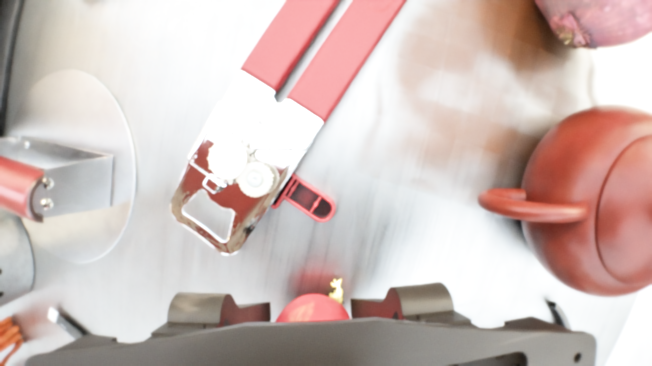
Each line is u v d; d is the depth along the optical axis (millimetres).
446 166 161
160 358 59
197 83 172
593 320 160
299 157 157
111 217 187
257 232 178
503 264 164
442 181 163
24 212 116
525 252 161
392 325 61
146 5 170
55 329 214
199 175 163
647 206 88
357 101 163
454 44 152
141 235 189
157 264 190
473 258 165
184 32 169
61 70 180
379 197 168
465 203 162
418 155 163
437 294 103
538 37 146
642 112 99
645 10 84
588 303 159
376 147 165
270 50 152
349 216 171
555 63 146
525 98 151
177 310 99
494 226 162
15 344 212
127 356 59
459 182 162
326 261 176
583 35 107
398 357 61
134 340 201
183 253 186
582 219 100
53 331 214
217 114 158
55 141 187
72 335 202
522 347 61
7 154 181
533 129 153
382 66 159
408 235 168
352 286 176
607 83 143
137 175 184
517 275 163
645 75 138
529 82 150
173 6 168
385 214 168
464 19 150
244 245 180
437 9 151
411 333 61
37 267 207
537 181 125
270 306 170
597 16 98
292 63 152
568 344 61
